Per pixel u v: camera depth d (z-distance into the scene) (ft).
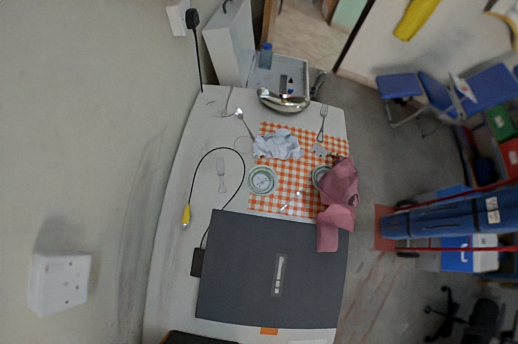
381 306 3.517
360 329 3.366
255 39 4.638
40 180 0.460
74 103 0.543
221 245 1.442
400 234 3.242
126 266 1.161
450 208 2.007
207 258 1.410
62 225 0.593
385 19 2.900
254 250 1.448
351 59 4.568
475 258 2.149
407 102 5.347
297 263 1.440
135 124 1.049
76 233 0.683
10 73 0.236
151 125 1.251
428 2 1.851
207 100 1.871
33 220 0.439
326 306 1.356
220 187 1.613
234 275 1.390
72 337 0.573
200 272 1.377
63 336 0.517
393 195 4.280
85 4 0.366
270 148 1.653
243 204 1.599
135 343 1.226
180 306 1.349
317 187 1.590
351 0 4.796
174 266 1.433
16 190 0.359
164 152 1.575
